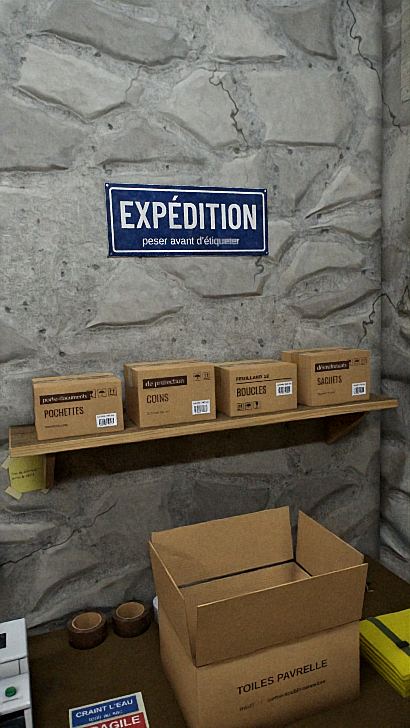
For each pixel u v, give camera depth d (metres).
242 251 1.615
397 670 1.249
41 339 1.439
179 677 1.201
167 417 1.371
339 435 1.716
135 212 1.487
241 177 1.590
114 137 1.448
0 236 1.375
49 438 1.273
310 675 1.175
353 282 1.771
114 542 1.577
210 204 1.562
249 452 1.704
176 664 1.217
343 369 1.546
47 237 1.416
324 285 1.733
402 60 1.628
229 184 1.580
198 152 1.536
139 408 1.344
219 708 1.100
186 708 1.165
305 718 1.184
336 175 1.704
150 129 1.480
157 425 1.365
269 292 1.666
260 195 1.615
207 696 1.087
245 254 1.619
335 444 1.818
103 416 1.309
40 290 1.424
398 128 1.672
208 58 1.515
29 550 1.491
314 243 1.703
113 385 1.311
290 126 1.628
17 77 1.348
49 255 1.423
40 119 1.378
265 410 1.471
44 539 1.502
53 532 1.509
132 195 1.479
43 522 1.496
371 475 1.888
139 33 1.441
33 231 1.402
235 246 1.605
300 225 1.678
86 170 1.432
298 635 1.145
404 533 1.804
